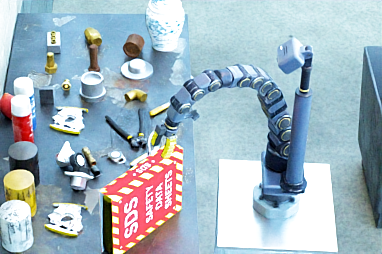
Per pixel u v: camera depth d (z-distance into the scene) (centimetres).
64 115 385.4
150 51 418.7
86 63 411.5
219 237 356.1
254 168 382.9
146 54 417.1
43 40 422.5
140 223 335.1
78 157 362.5
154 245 338.3
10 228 327.7
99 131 380.6
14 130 366.2
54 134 378.7
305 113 328.6
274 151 350.7
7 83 400.6
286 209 360.6
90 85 389.2
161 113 389.3
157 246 338.0
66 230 340.7
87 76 394.7
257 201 363.2
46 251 335.1
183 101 307.8
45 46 419.4
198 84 307.6
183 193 357.0
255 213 365.3
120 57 415.1
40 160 367.9
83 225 344.3
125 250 335.4
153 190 332.4
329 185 377.1
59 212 347.3
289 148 339.9
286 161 351.3
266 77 322.0
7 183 338.0
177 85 402.3
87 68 409.1
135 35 414.7
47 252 334.8
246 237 356.4
